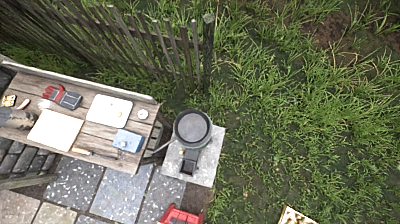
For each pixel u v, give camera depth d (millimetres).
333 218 1527
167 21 936
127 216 1550
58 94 1017
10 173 1349
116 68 1875
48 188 1628
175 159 1263
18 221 1549
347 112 1690
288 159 1649
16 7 1207
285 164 1670
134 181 1638
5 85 1175
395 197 1572
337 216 1498
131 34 1166
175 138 765
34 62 2044
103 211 1565
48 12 1150
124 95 989
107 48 1438
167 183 1629
